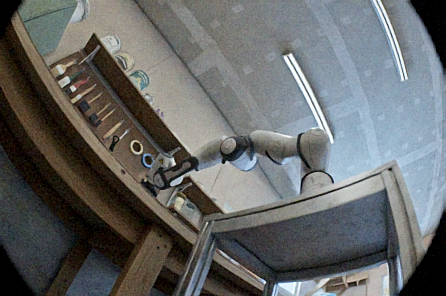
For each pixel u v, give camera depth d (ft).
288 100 7.469
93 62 4.515
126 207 1.796
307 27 5.709
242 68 7.291
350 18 4.958
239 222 1.470
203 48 7.231
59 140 1.466
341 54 5.805
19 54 1.142
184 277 1.300
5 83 1.075
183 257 2.058
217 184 6.860
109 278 3.029
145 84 5.098
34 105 1.320
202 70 7.777
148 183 3.685
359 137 7.280
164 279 3.608
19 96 1.197
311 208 1.149
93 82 4.331
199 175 6.344
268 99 7.699
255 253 1.864
